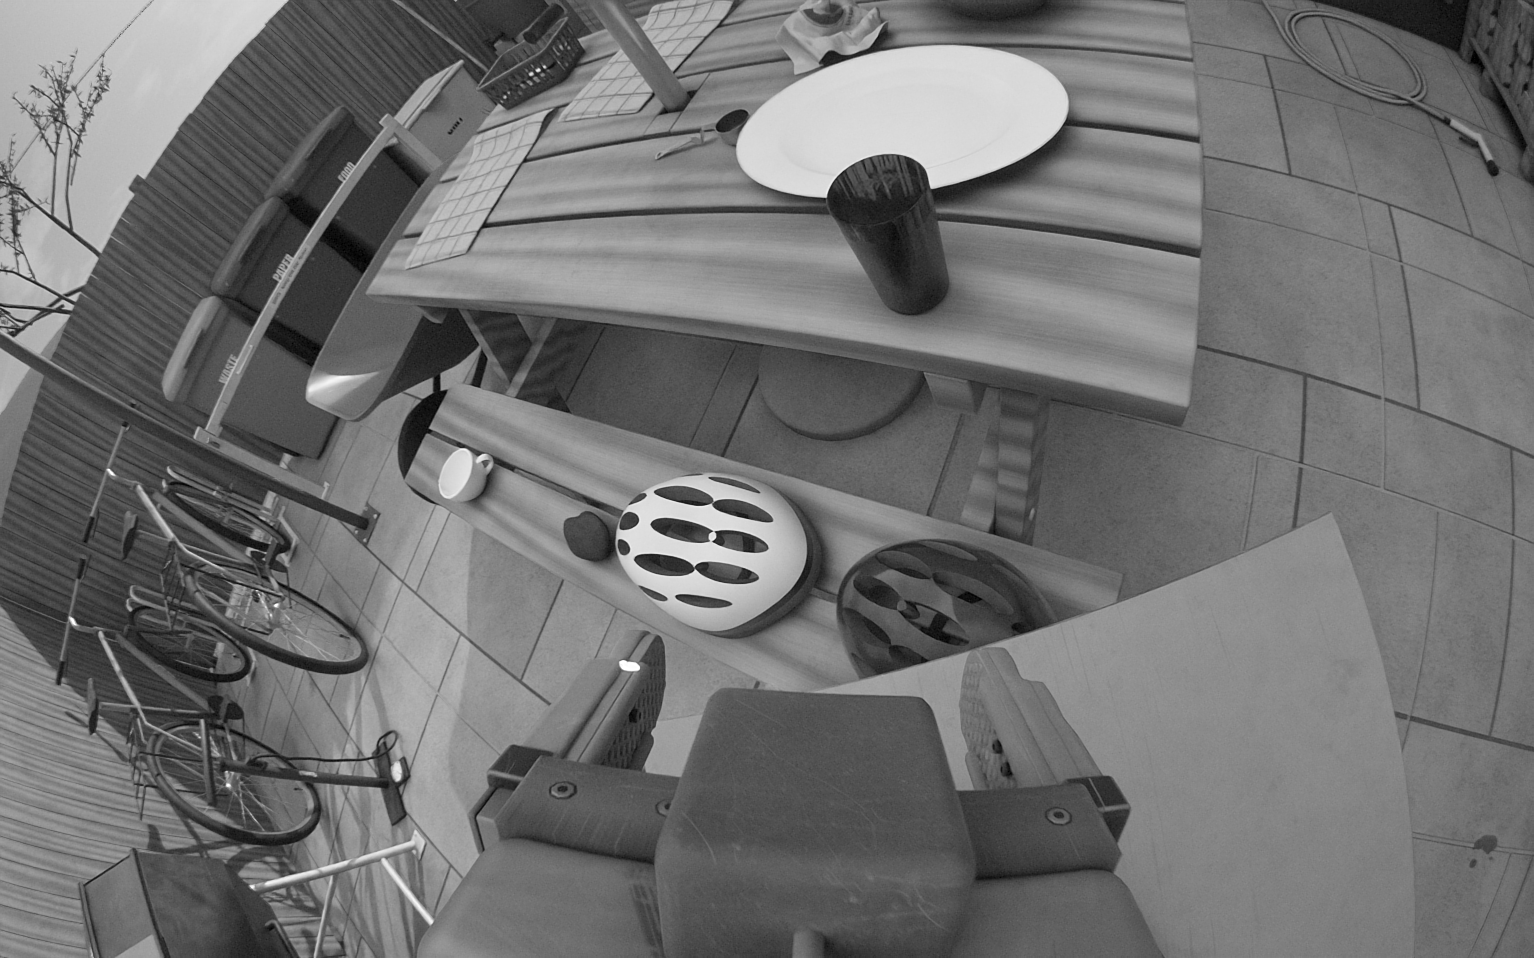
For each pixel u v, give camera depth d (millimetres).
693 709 1202
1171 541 916
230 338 1922
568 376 1774
